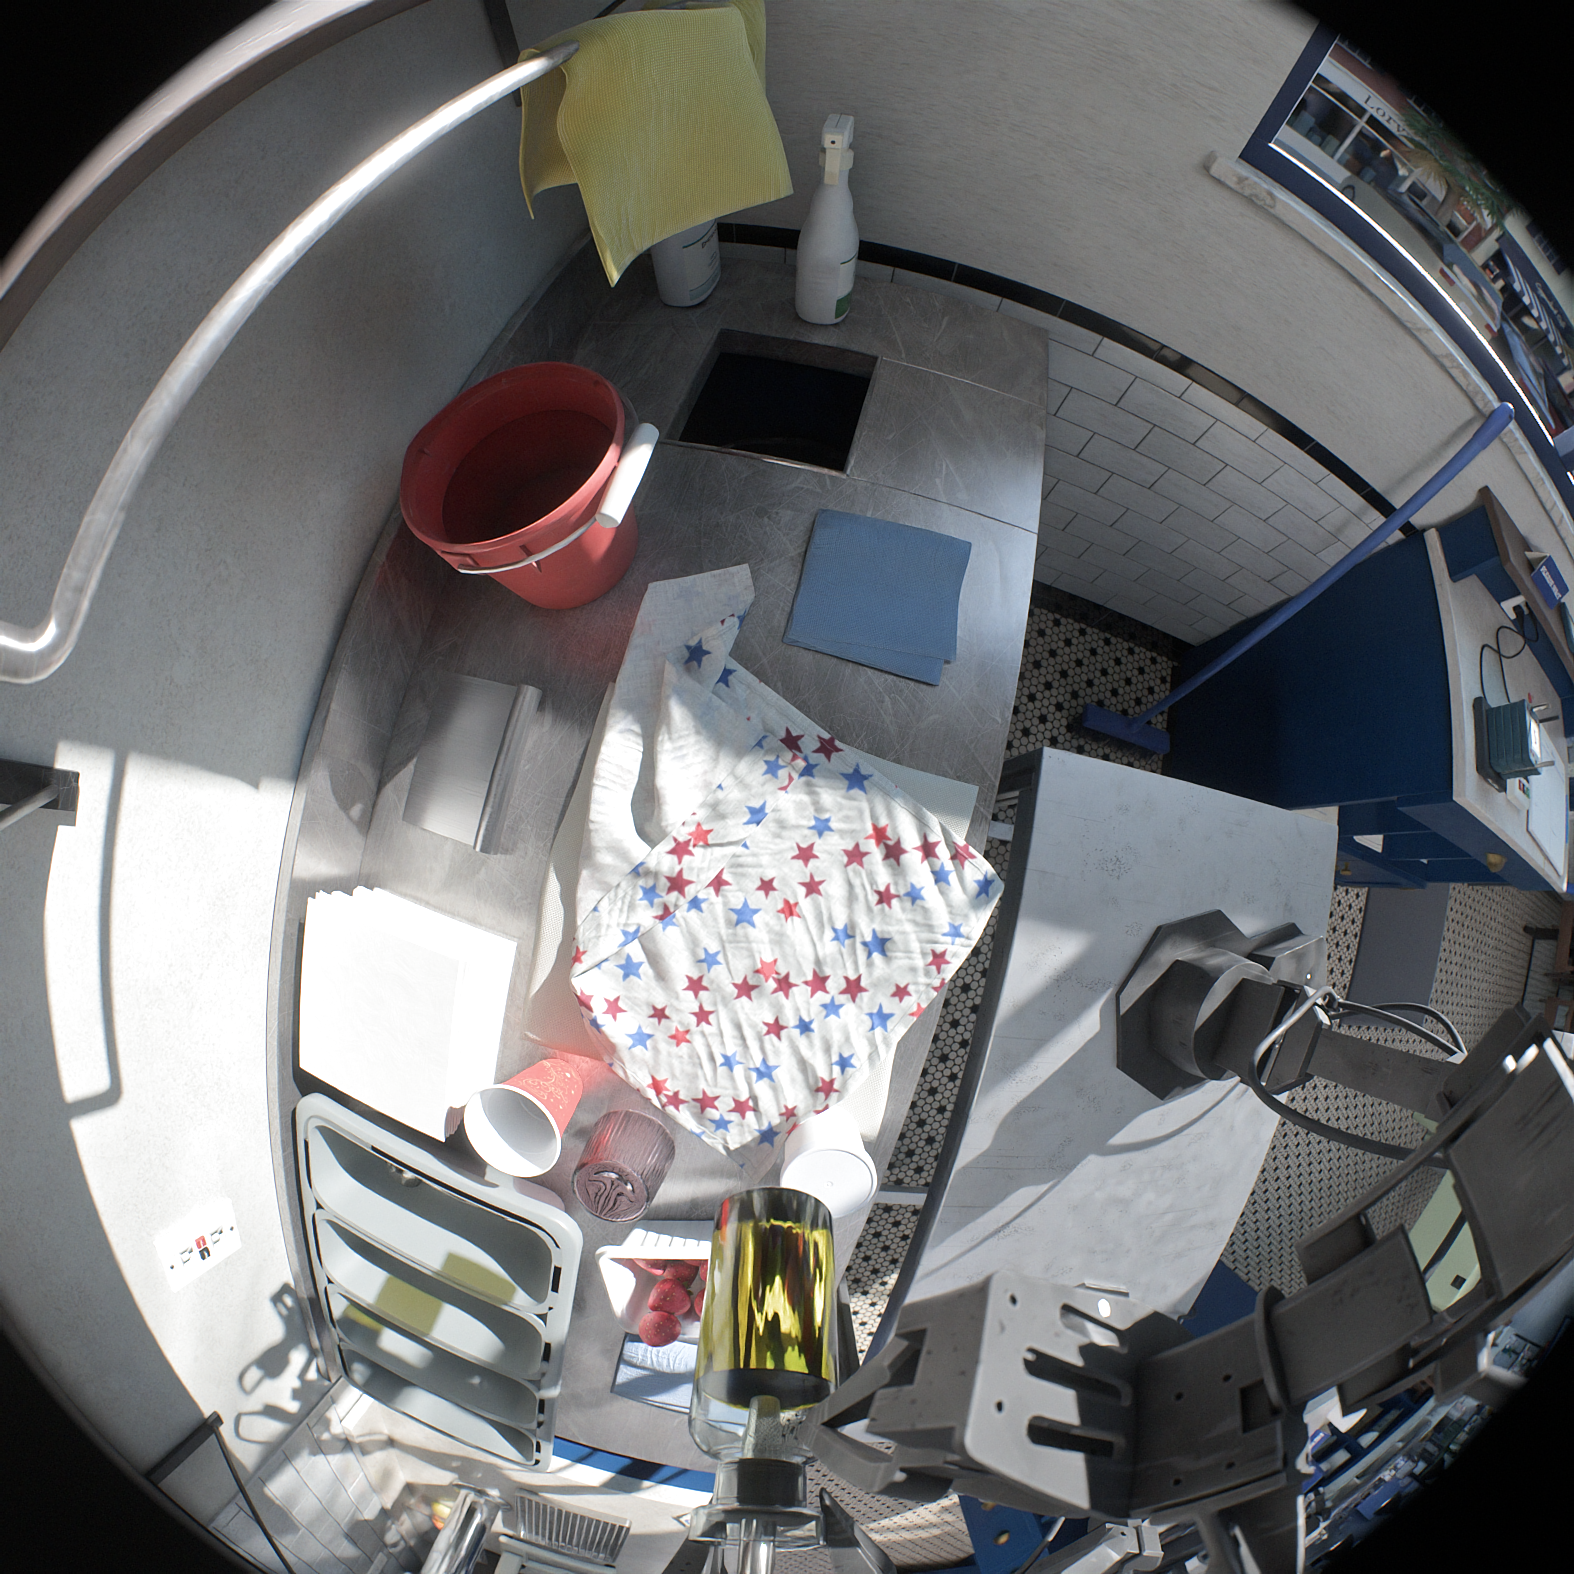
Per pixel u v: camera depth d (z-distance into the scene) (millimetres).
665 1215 453
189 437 176
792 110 331
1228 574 964
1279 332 394
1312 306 320
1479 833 490
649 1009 469
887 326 535
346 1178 396
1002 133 304
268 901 369
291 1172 361
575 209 406
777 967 473
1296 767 860
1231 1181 487
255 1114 340
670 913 467
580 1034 467
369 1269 385
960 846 483
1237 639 1106
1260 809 527
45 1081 111
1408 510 433
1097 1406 59
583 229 443
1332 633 777
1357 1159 1288
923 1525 1102
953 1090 1332
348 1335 337
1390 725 616
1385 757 624
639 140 140
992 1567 510
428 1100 368
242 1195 298
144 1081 211
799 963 474
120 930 206
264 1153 344
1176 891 519
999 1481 79
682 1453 412
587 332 532
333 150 119
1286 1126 1312
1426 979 1349
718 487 511
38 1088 102
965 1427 50
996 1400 56
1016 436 523
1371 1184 1270
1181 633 1277
